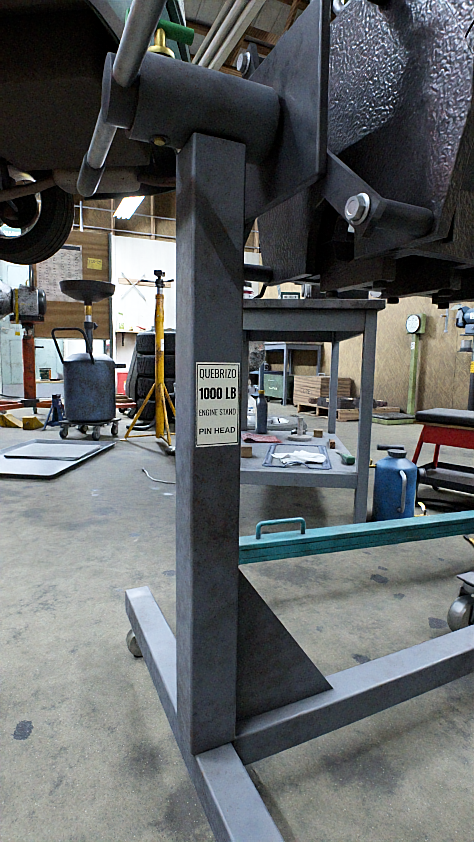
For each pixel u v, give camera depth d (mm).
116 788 604
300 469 1564
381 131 455
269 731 570
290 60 448
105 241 4799
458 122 372
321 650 917
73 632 963
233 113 440
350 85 495
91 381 3199
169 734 699
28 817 558
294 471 1536
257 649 573
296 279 637
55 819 557
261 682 582
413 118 416
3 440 3188
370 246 479
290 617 1037
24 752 657
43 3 1338
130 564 1295
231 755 524
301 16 426
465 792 600
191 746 519
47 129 1819
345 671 675
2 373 6306
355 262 550
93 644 923
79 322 4792
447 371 4244
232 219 460
